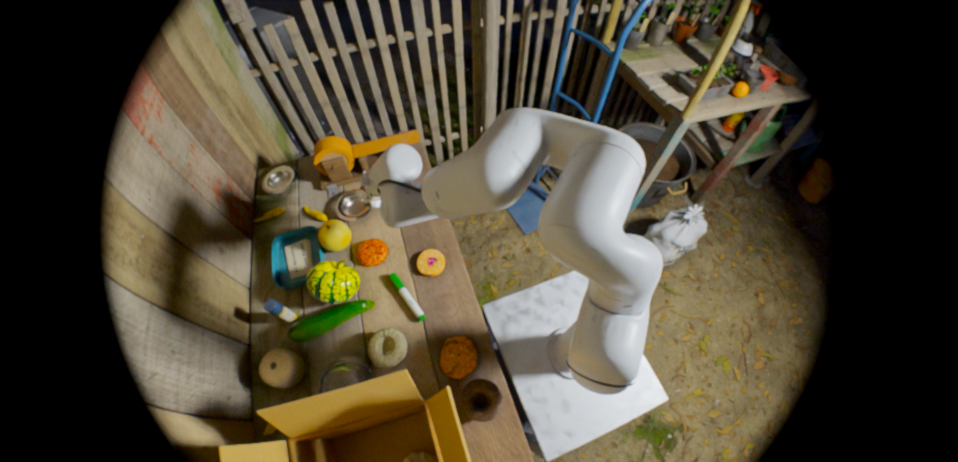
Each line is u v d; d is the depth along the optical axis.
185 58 0.705
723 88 1.128
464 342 0.696
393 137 0.957
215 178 0.766
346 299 0.722
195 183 0.677
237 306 0.721
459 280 0.792
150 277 0.477
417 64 2.779
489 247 1.789
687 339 1.483
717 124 1.820
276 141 1.263
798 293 1.570
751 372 1.377
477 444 0.605
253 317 0.750
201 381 0.525
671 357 1.446
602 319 0.409
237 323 0.701
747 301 1.570
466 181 0.365
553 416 0.700
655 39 1.341
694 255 1.727
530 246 1.786
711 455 1.203
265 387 0.663
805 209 1.874
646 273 0.311
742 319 1.520
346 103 1.408
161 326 0.471
